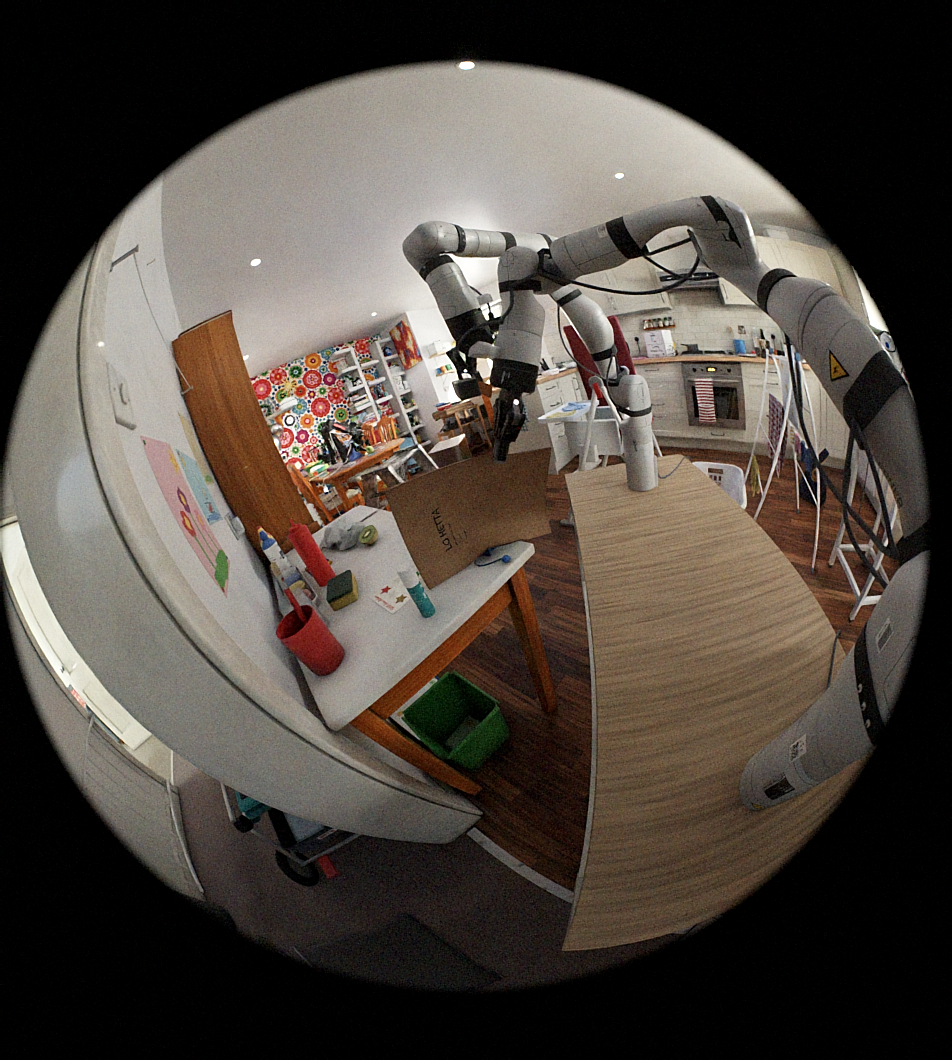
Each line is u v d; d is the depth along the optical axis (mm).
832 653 130
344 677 397
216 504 650
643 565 512
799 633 208
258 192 344
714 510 544
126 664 108
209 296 879
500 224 1461
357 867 422
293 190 461
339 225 949
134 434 189
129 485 139
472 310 428
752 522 447
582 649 1052
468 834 535
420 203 982
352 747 343
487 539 567
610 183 733
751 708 189
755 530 425
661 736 240
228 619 307
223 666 192
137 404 208
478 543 563
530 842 466
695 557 463
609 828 166
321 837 452
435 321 3669
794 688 157
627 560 543
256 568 791
